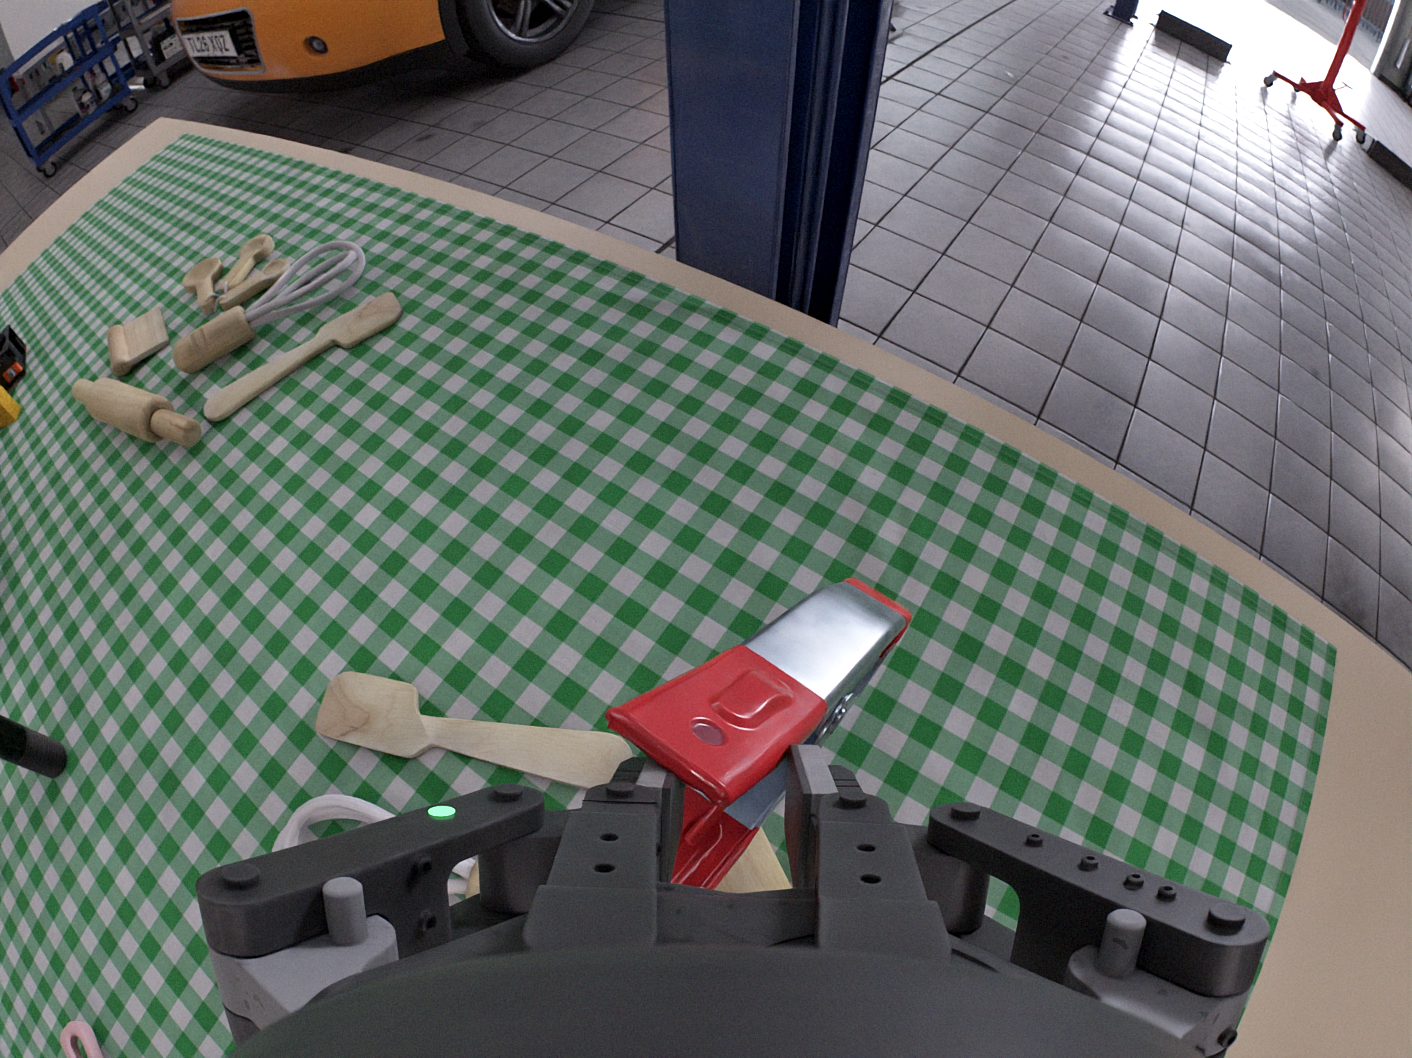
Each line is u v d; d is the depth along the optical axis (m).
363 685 0.326
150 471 0.404
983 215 1.686
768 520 0.378
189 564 0.368
